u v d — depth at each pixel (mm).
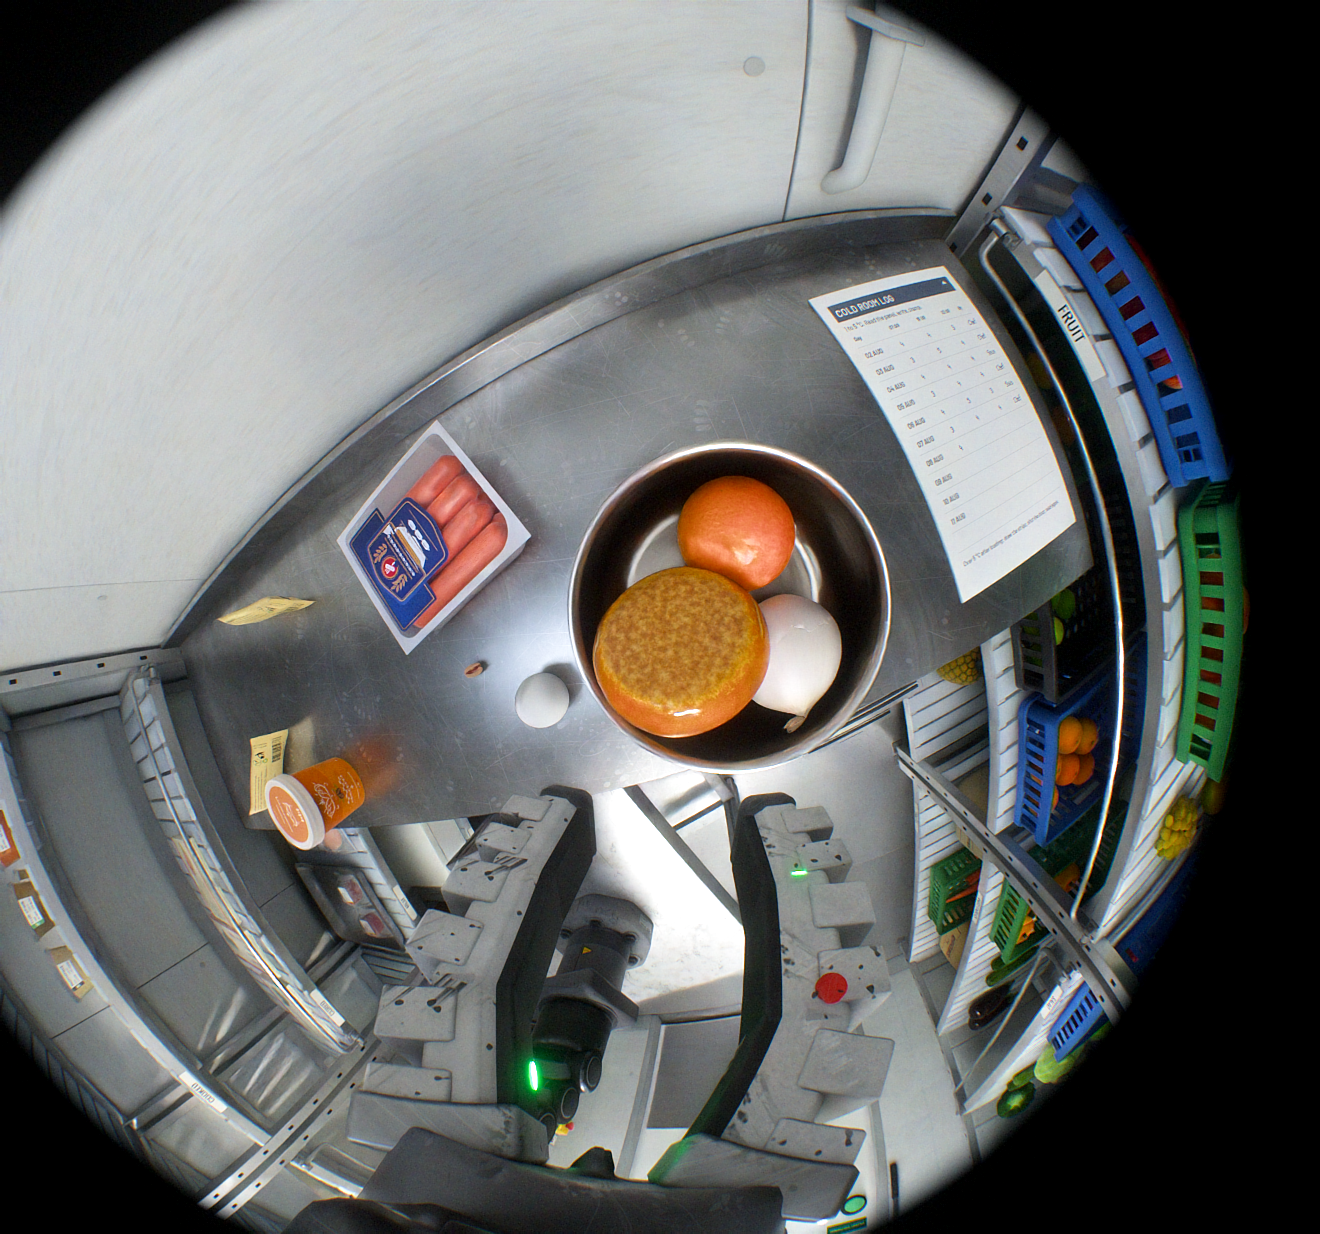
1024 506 190
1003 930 335
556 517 324
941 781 661
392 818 414
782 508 210
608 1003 347
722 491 218
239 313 154
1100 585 291
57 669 319
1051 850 327
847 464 250
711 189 173
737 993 1135
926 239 174
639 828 503
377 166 107
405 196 135
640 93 90
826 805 1014
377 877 847
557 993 363
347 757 426
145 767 574
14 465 88
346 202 122
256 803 432
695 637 199
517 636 343
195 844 500
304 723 446
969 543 217
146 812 596
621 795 506
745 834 70
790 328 248
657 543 296
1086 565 161
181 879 597
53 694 391
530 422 323
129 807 561
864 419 240
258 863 852
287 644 441
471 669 350
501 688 353
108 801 509
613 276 245
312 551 413
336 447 336
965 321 181
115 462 180
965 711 729
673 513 289
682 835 1023
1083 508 298
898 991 737
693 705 185
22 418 73
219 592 469
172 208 60
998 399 185
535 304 274
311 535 411
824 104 72
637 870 509
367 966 955
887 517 244
